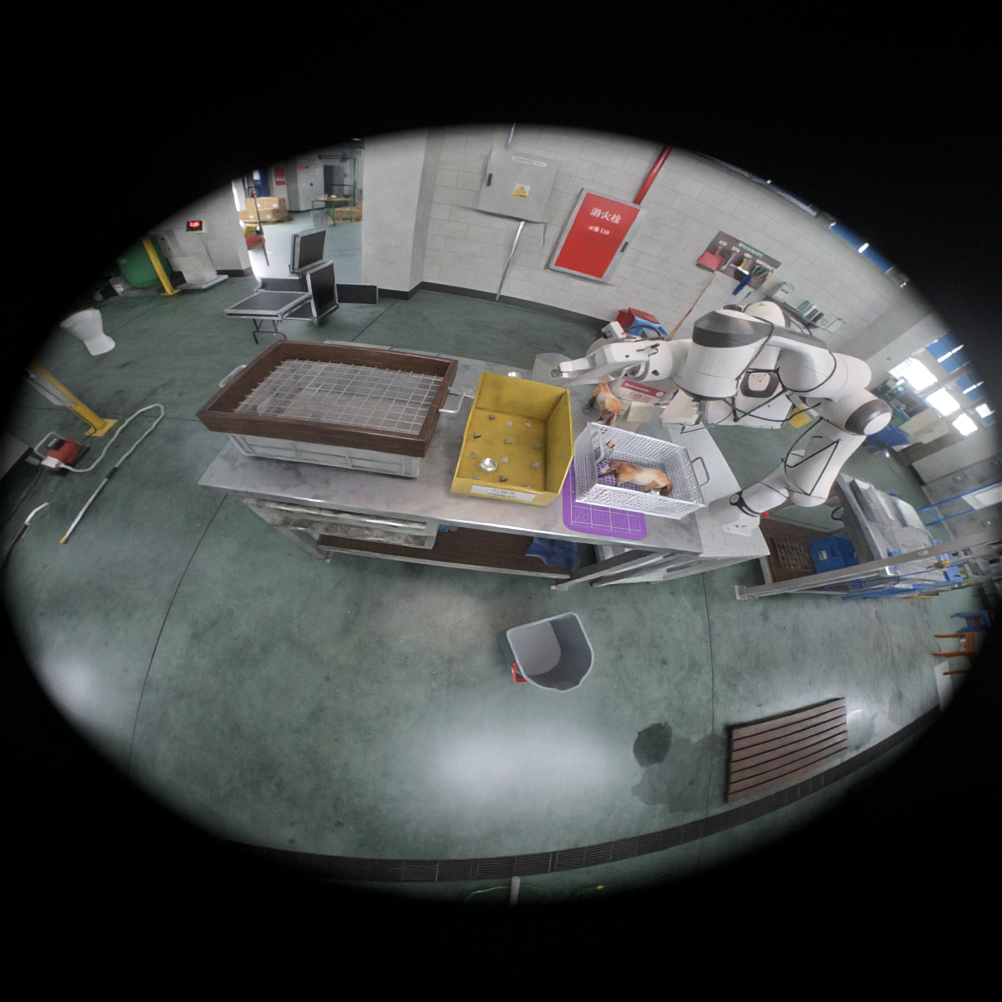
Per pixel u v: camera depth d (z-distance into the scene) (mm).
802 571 1737
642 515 752
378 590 1293
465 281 2904
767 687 1418
